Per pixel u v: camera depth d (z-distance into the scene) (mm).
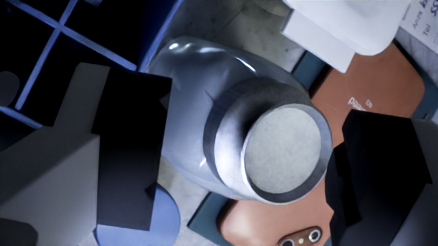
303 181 227
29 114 205
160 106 78
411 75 347
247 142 207
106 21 271
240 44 306
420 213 77
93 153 72
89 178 74
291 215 332
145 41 220
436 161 80
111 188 78
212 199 318
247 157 213
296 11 218
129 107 77
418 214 77
